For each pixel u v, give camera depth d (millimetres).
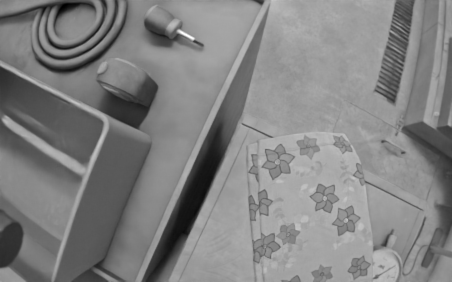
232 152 435
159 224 359
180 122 379
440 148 1287
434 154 1323
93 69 388
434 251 1228
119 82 318
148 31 391
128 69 320
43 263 264
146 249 365
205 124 369
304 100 1354
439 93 1144
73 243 238
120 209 351
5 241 124
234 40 388
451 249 1195
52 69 389
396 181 1314
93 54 377
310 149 431
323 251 415
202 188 803
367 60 1370
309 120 1345
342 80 1361
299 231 419
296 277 412
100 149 228
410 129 1304
